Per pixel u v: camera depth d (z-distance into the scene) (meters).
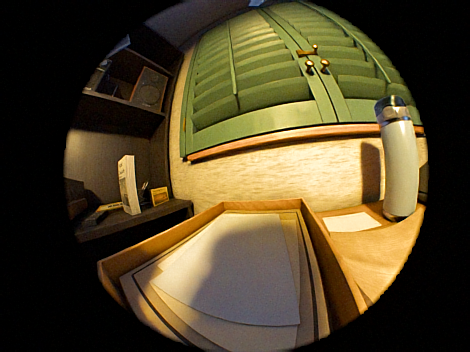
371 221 0.111
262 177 0.314
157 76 0.349
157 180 0.505
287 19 0.152
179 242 0.138
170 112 0.501
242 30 0.259
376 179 0.173
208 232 0.174
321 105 0.206
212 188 0.386
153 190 0.320
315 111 0.215
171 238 0.133
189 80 0.387
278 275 0.071
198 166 0.408
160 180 0.486
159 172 0.487
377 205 0.144
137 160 0.464
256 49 0.243
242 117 0.291
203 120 0.362
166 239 0.124
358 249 0.074
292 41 0.194
